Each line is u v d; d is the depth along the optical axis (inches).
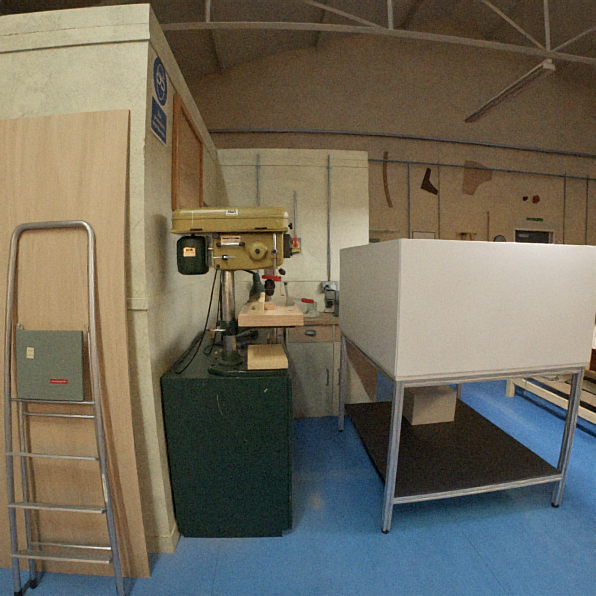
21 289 46.25
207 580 49.43
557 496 61.27
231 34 174.25
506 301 54.93
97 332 47.15
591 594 42.54
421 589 46.91
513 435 93.05
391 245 56.40
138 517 48.60
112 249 46.79
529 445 86.75
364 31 125.23
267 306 56.56
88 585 46.70
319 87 211.18
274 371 56.23
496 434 78.29
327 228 122.40
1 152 45.16
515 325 55.54
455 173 222.01
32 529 47.79
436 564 51.43
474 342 55.36
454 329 54.86
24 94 45.35
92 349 44.85
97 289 46.90
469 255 53.63
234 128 211.58
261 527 58.68
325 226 122.28
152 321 52.67
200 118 87.57
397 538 58.09
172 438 55.83
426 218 224.44
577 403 59.04
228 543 57.72
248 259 56.47
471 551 53.43
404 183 221.10
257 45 191.78
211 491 57.32
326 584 48.87
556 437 89.54
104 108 46.41
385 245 59.36
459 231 226.62
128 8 44.80
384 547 56.11
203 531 58.22
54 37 44.62
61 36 44.67
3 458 47.09
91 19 44.65
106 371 47.45
